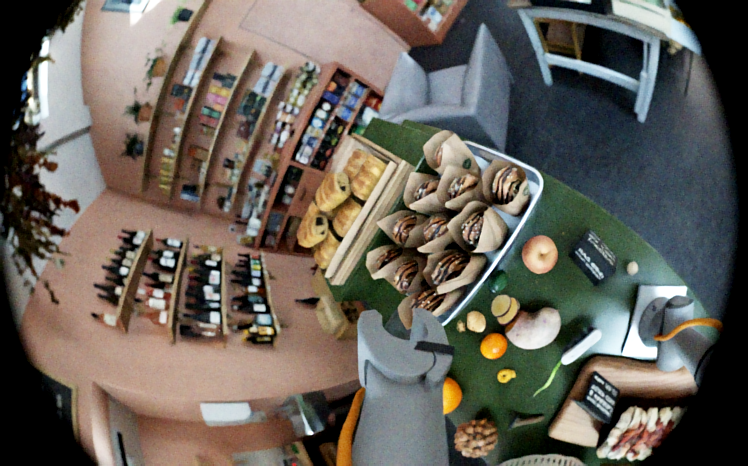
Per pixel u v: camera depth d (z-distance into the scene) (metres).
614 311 0.199
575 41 0.585
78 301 0.389
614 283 0.217
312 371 1.339
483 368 0.387
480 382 0.376
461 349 0.448
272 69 1.694
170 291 1.110
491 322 0.415
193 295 1.151
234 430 1.018
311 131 1.967
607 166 0.705
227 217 2.450
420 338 0.201
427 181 0.485
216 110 1.681
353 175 0.578
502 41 1.326
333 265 0.588
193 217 2.040
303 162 2.076
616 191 0.654
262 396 0.952
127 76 0.898
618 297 0.201
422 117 0.987
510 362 0.344
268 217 2.246
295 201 2.213
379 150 0.562
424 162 0.510
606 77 0.508
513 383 0.316
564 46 0.701
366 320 0.205
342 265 0.581
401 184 0.517
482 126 0.825
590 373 0.175
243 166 2.254
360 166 0.567
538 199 0.377
